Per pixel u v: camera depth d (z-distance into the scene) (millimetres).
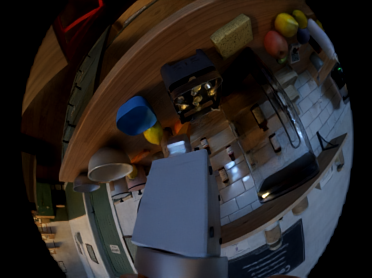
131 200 911
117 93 236
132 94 262
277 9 145
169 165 95
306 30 156
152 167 101
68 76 642
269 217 386
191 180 77
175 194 74
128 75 214
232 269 509
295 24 121
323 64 279
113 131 335
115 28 559
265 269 413
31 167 573
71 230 1708
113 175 462
